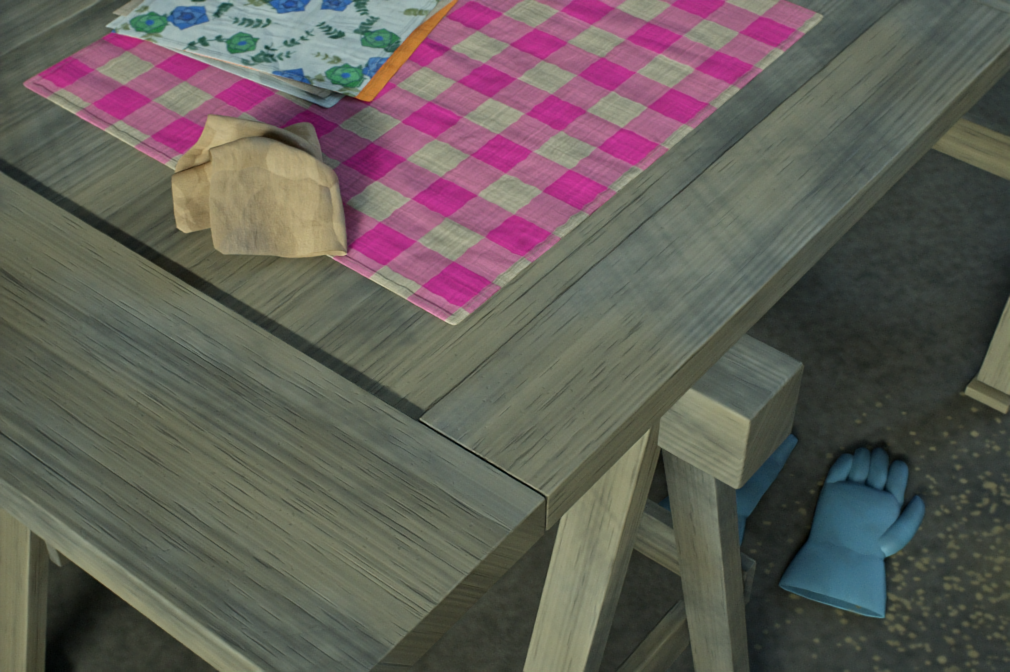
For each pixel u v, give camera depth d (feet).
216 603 2.831
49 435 3.125
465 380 3.240
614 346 3.314
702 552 4.422
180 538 2.938
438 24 4.229
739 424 3.342
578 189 3.721
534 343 3.320
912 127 3.878
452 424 3.151
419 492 3.022
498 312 3.418
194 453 3.092
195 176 3.637
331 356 3.318
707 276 3.476
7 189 3.689
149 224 3.629
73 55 4.119
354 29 4.184
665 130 3.891
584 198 3.697
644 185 3.740
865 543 6.133
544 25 4.228
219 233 3.443
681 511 4.295
